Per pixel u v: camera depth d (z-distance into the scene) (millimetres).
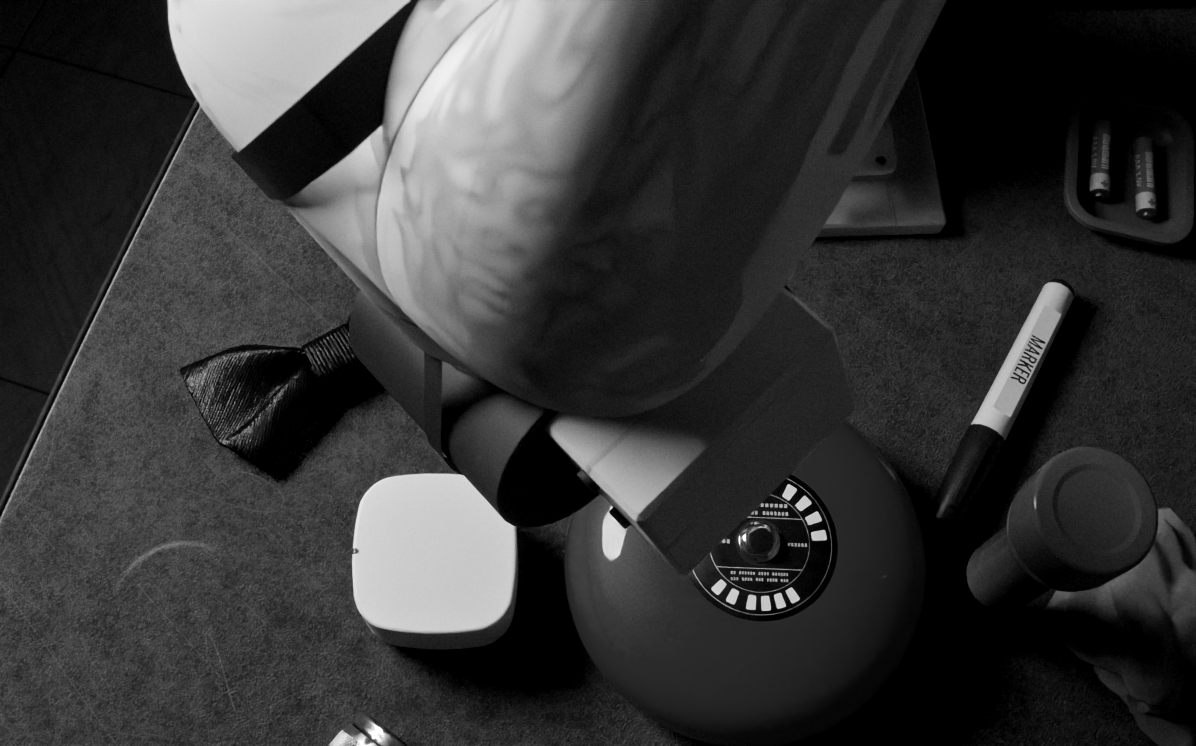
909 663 553
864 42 186
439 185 191
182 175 617
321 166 203
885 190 621
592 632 513
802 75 180
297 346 589
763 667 495
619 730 537
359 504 565
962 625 560
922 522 576
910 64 204
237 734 527
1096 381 605
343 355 565
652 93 171
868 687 508
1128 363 610
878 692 548
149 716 527
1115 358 610
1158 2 685
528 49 175
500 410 299
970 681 552
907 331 609
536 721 536
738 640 497
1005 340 610
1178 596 536
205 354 585
